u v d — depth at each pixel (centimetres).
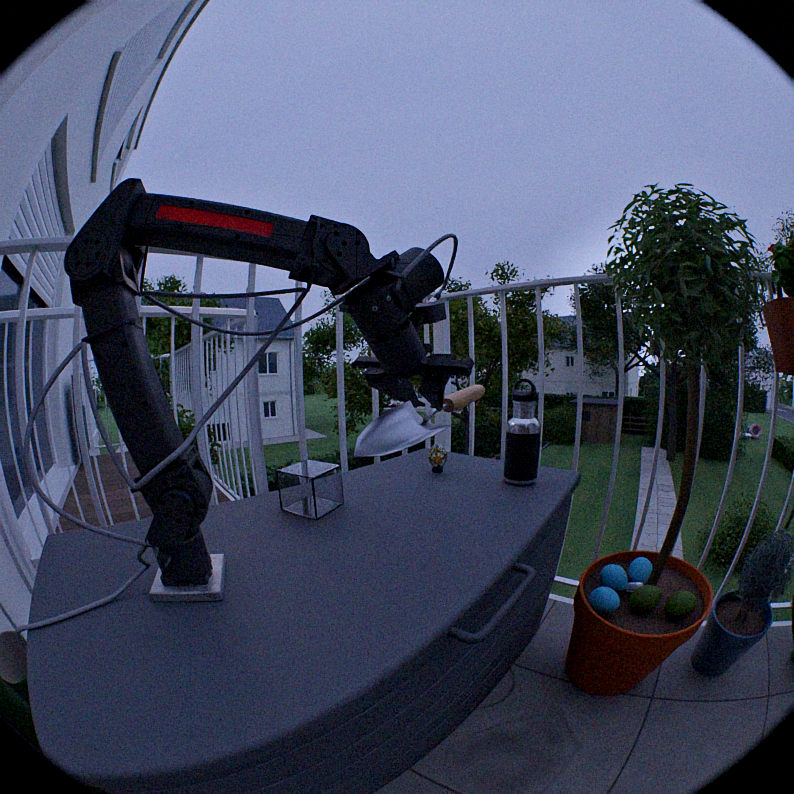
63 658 8.3
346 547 38.3
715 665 23.7
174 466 24.5
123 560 27.0
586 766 16.6
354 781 16.1
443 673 27.3
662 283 38.9
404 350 35.5
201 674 14.3
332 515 48.1
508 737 31.7
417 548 37.9
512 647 48.7
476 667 34.8
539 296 78.6
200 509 25.1
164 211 21.5
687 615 30.9
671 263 34.4
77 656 9.7
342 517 47.5
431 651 21.7
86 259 17.4
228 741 8.5
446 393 102.5
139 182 18.5
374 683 16.7
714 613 33.3
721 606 35.7
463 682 32.3
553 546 56.2
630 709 27.9
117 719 5.9
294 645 20.1
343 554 36.5
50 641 9.1
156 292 27.6
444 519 46.2
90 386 19.5
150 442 23.2
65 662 8.1
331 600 27.2
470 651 31.4
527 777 18.9
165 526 22.8
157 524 22.4
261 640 20.1
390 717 20.6
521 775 19.9
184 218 22.6
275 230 26.5
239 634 20.3
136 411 22.5
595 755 18.8
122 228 18.8
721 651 24.3
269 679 15.7
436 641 22.1
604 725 26.5
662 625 33.3
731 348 31.5
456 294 95.0
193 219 23.0
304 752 12.3
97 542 28.9
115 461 20.8
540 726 32.7
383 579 31.2
